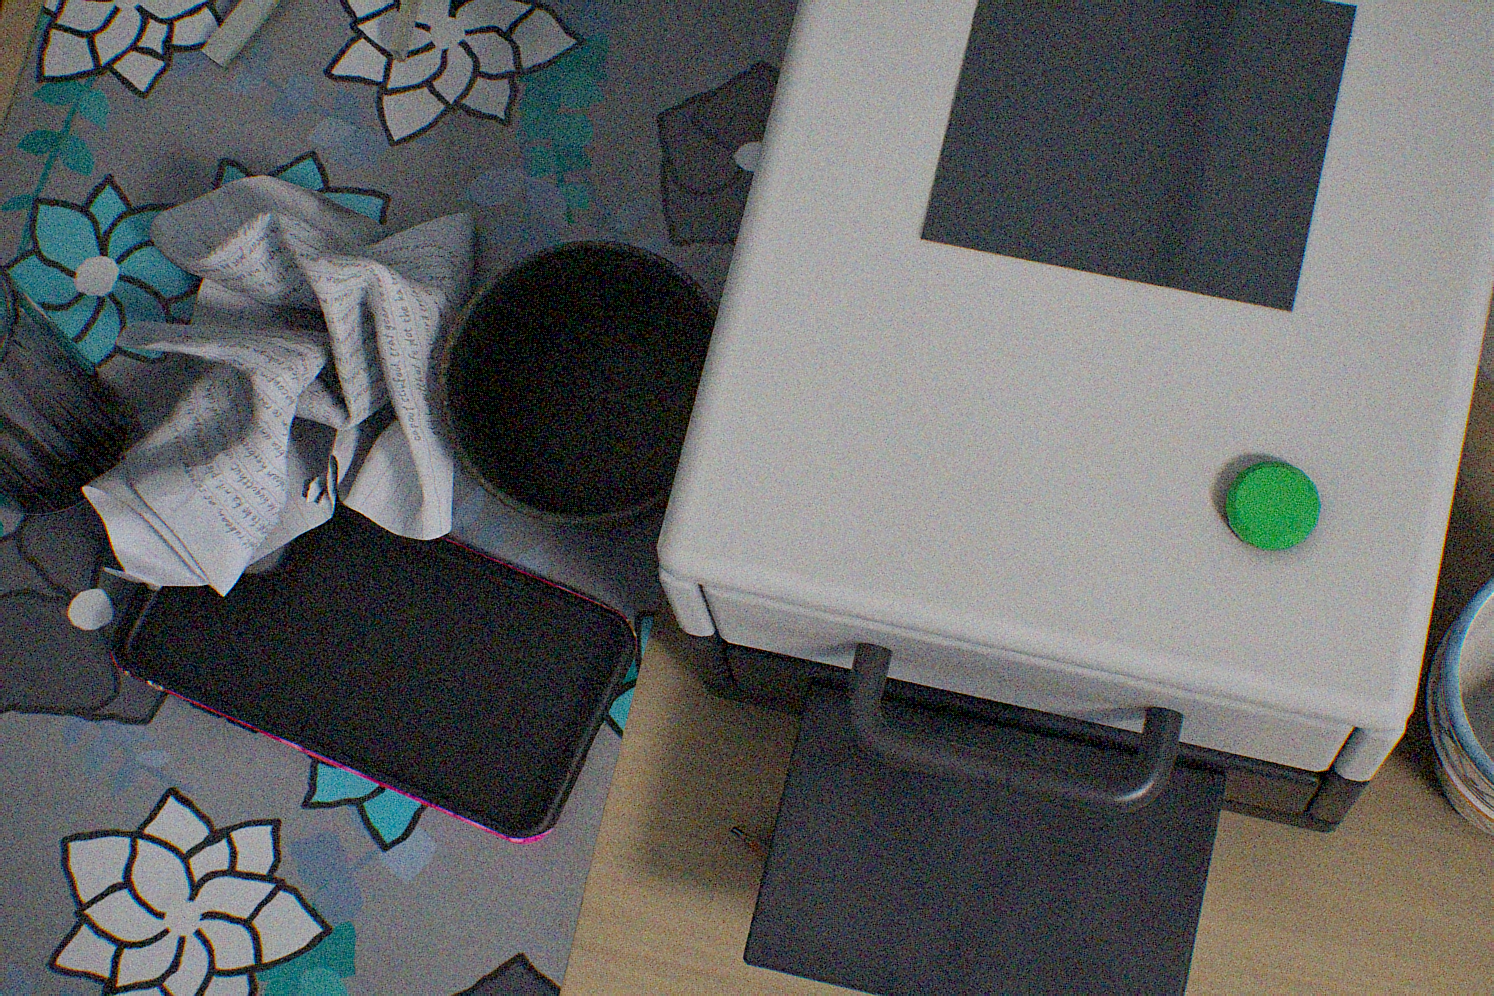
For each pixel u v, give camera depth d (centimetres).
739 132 97.0
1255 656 74.2
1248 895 88.9
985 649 76.4
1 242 97.6
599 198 96.6
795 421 76.8
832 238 78.1
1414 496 75.1
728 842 90.4
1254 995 88.0
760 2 98.3
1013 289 77.4
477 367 90.6
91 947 90.6
